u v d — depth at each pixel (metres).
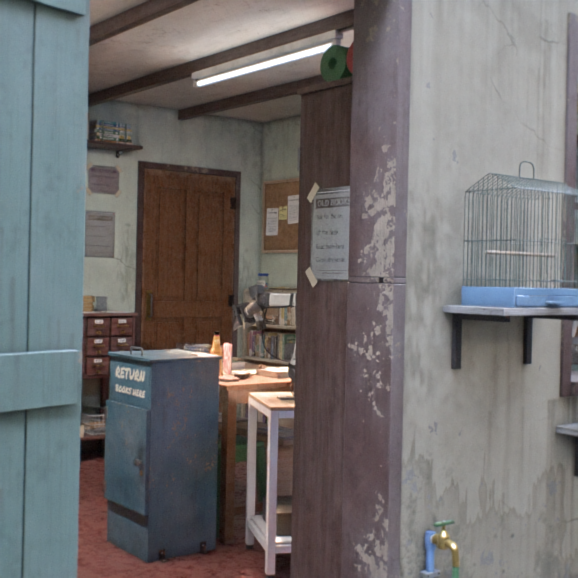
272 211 7.008
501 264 2.514
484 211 2.467
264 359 6.790
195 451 4.034
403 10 2.252
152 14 3.977
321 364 2.586
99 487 5.231
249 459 4.111
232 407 4.190
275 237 6.974
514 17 2.534
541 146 2.618
